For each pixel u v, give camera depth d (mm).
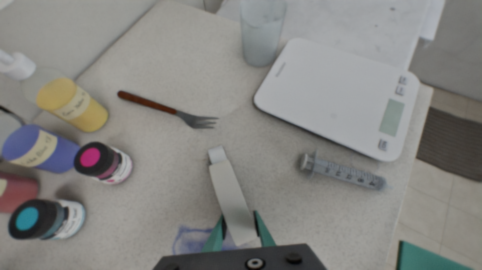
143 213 266
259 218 174
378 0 472
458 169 1113
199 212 262
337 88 299
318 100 293
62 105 257
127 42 399
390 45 415
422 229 1020
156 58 376
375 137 265
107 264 245
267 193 265
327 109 287
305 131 297
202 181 278
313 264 68
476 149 1151
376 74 305
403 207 1067
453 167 1120
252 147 293
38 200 223
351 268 227
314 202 257
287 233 245
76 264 247
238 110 319
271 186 269
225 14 488
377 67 310
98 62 382
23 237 208
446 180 1106
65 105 259
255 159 285
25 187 269
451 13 1004
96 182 287
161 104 316
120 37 426
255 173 277
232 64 358
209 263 76
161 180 282
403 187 257
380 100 287
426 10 451
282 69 321
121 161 263
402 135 264
